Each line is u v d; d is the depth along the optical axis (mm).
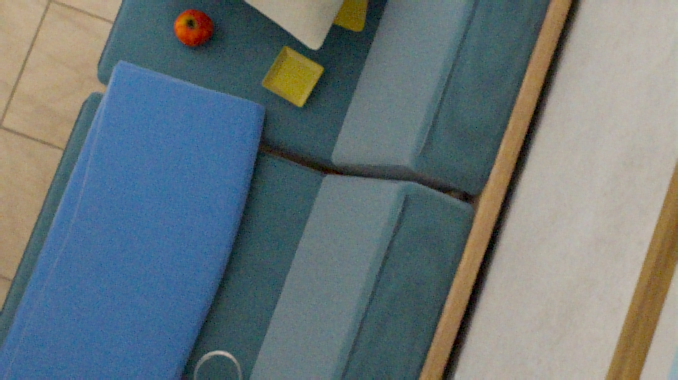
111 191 1323
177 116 1331
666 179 540
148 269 1311
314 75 1368
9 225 1761
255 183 1358
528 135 1073
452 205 991
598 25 899
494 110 1001
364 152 1163
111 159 1327
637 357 454
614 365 472
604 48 835
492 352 844
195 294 1306
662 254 461
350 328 963
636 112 654
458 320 985
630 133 650
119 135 1331
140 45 1378
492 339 864
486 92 994
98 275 1312
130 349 1299
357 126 1243
